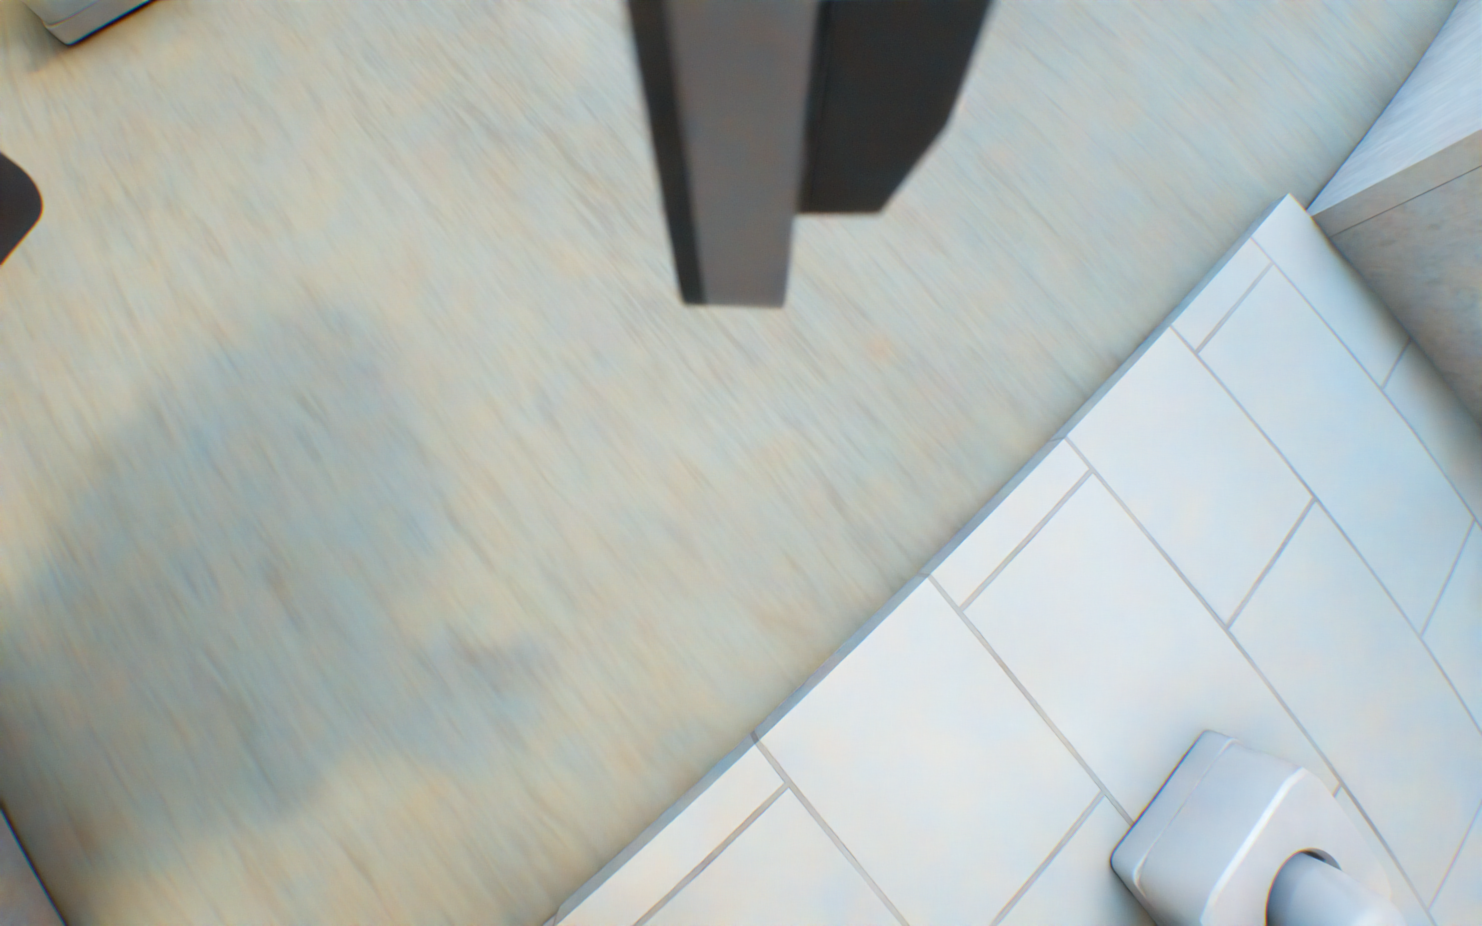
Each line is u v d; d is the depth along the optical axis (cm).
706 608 19.1
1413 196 21.6
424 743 17.1
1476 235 20.3
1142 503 20.7
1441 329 23.4
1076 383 22.8
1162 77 28.0
